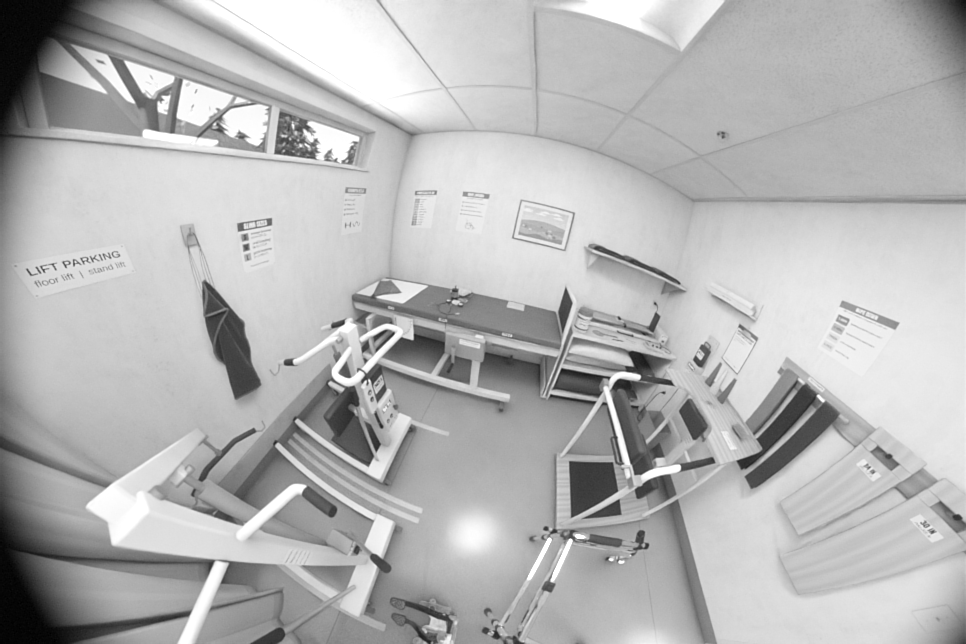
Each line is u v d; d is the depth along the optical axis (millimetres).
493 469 1314
